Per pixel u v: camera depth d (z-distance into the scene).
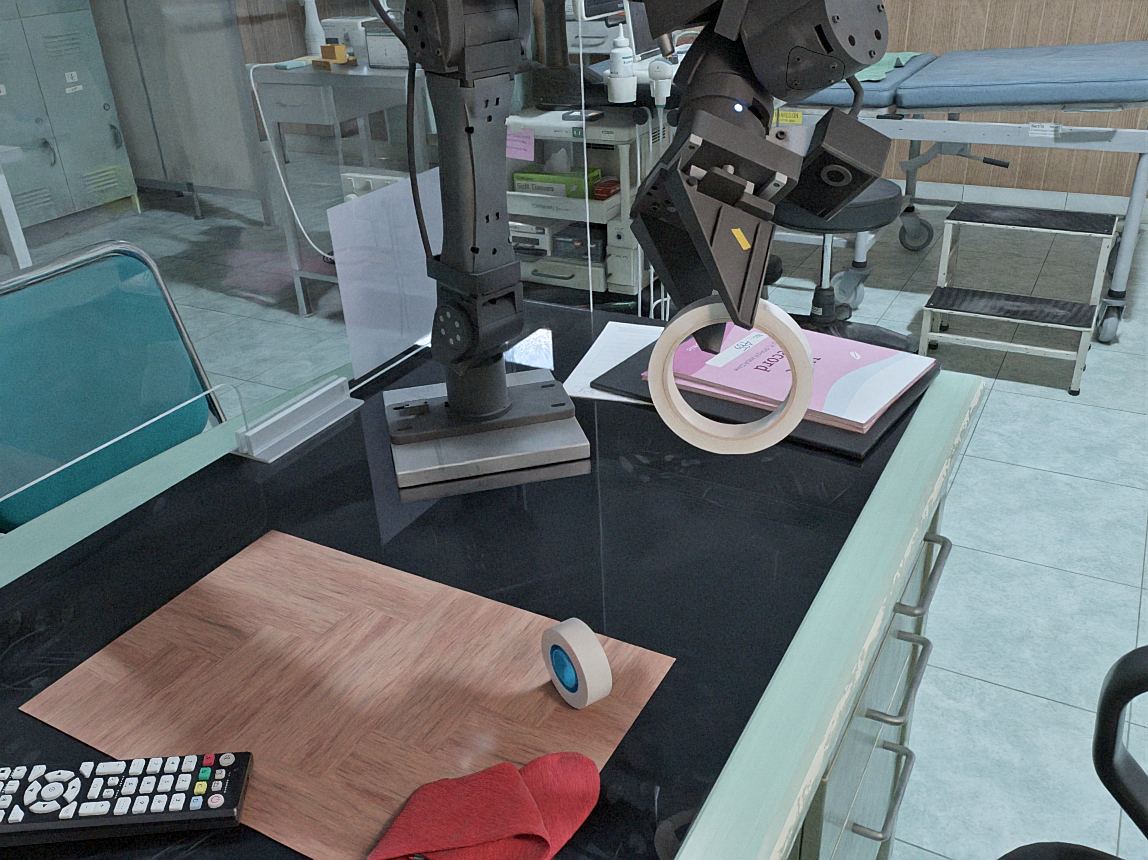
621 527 0.858
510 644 0.727
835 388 1.031
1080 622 1.852
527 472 0.949
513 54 0.826
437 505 0.905
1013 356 2.903
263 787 0.618
